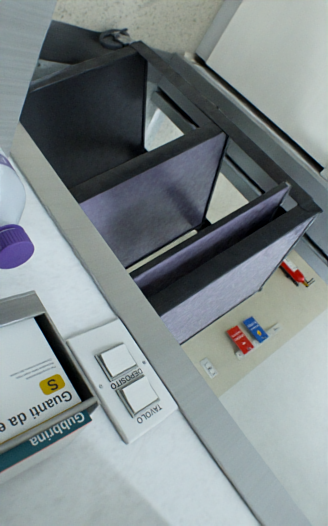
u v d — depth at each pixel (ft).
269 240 3.121
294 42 4.584
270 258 3.685
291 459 7.495
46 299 1.451
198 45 5.632
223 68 5.357
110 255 1.765
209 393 1.498
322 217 4.477
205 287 2.900
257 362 9.018
